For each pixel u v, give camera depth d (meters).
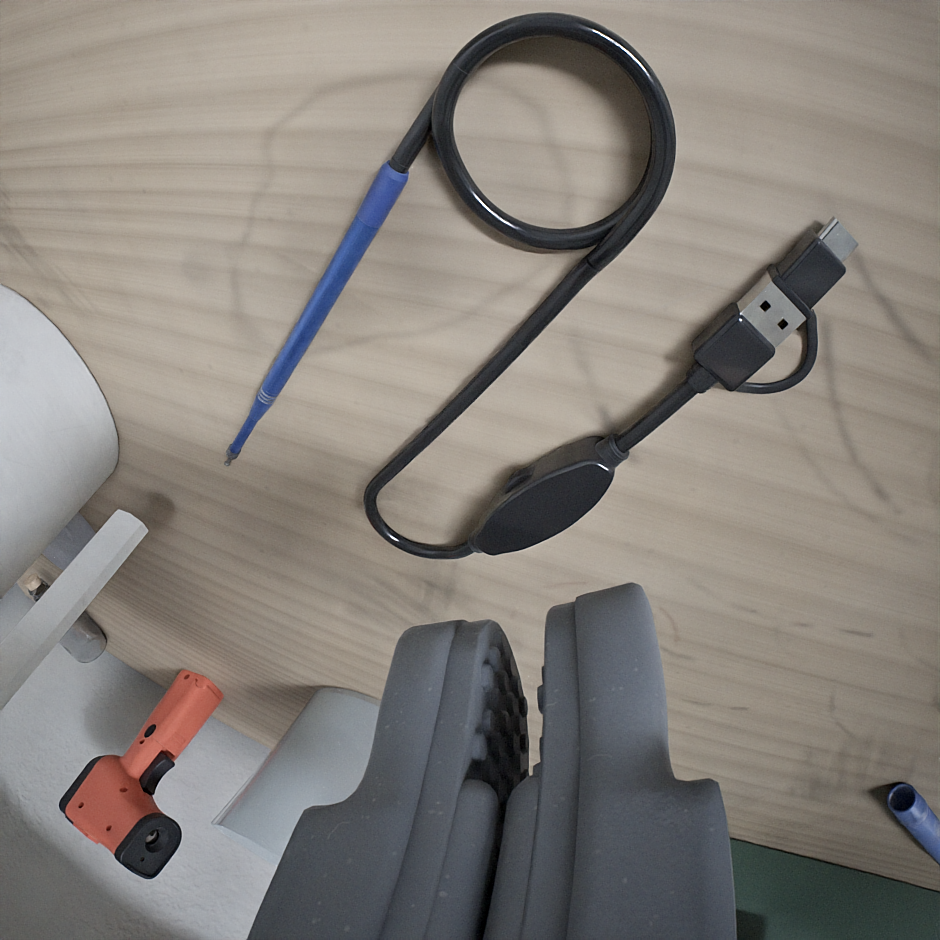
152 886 0.373
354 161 0.125
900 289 0.058
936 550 0.066
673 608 0.133
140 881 0.377
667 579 0.130
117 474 0.292
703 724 0.146
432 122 0.101
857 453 0.077
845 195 0.060
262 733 0.441
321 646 0.276
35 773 0.470
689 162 0.080
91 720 0.514
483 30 0.085
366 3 0.101
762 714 0.125
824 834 0.122
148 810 0.323
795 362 0.082
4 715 0.526
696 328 0.095
